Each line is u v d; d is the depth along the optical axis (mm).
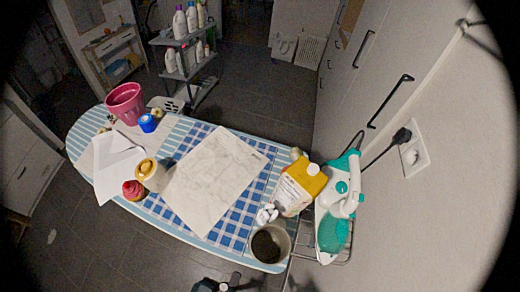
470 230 130
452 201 184
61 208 963
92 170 422
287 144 1625
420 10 281
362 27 787
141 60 2011
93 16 1105
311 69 2556
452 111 217
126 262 888
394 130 429
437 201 219
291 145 1622
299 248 964
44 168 963
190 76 1406
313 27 2258
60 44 1432
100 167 433
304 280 687
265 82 2180
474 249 110
